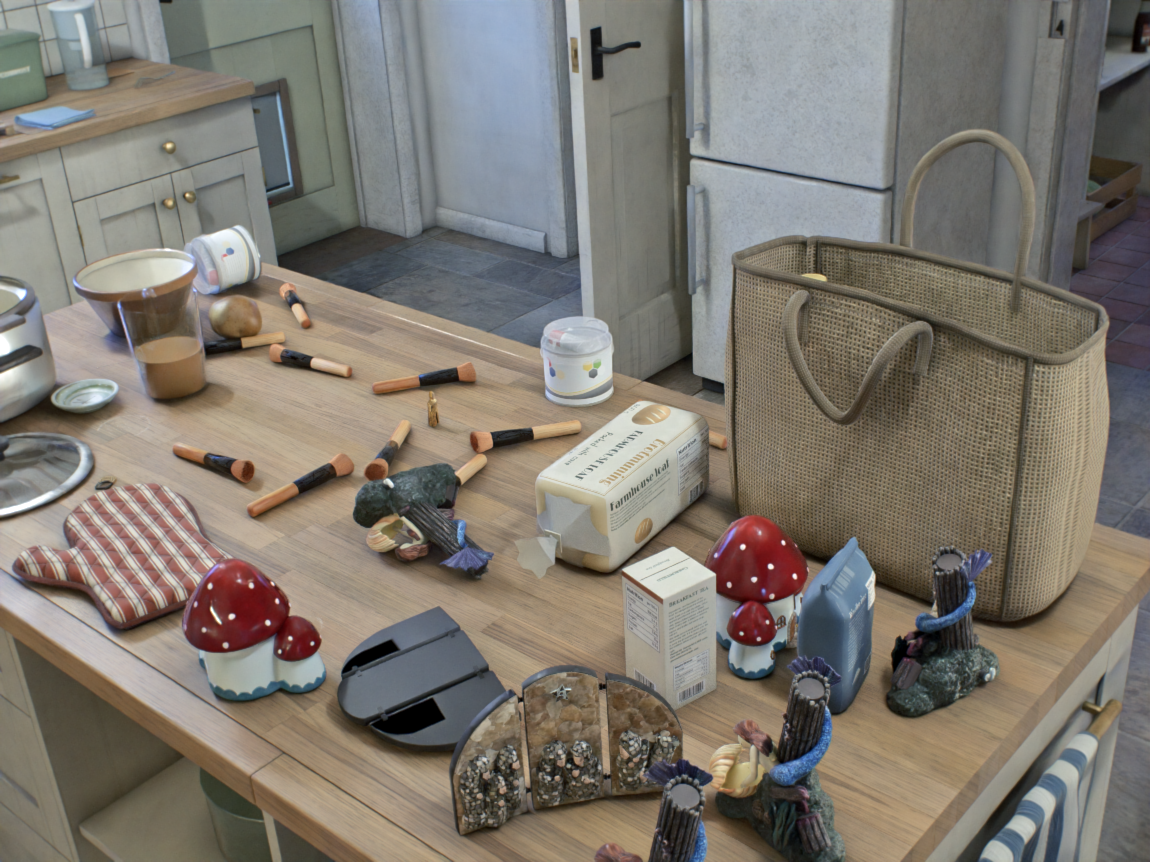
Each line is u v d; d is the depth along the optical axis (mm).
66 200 3614
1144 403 3840
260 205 4093
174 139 3810
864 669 1370
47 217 3594
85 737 1821
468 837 1222
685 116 3923
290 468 1851
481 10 4919
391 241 5361
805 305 1437
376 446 1894
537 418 1945
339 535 1691
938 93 3439
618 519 1545
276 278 2498
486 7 4897
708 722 1344
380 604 1553
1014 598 1423
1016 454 1346
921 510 1446
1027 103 3723
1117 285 4606
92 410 2036
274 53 5016
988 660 1372
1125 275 4676
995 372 1326
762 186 3592
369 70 5154
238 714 1392
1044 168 3744
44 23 4046
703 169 3698
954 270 1524
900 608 1495
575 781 1232
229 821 1705
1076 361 1318
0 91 3724
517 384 2047
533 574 1591
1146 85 5218
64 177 3592
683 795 1028
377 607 1548
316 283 2463
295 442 1918
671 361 4206
